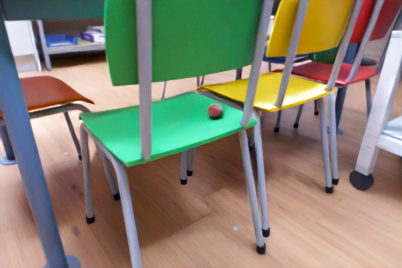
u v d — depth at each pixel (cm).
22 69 235.5
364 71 102.9
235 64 50.5
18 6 43.3
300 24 57.3
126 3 34.5
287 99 73.5
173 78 43.7
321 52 87.6
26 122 48.8
